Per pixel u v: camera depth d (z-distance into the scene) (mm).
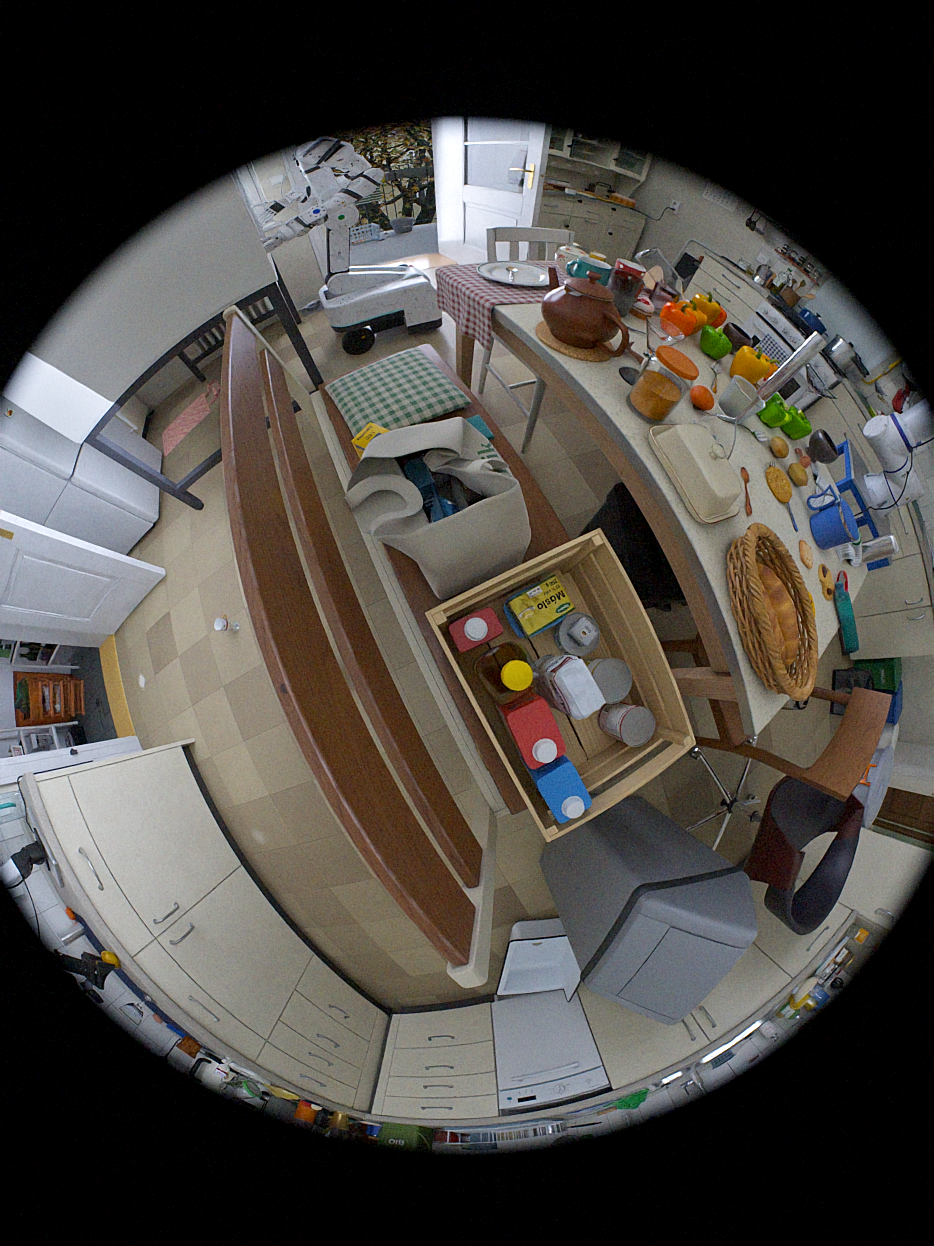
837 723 1041
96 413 330
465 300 420
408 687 1084
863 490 385
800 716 1055
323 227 636
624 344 288
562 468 1148
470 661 615
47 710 736
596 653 615
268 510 313
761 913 569
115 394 342
